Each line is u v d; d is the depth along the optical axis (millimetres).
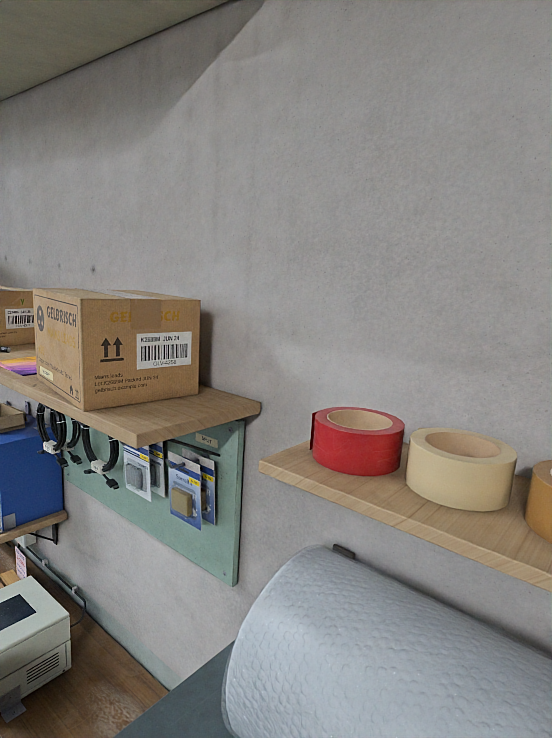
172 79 814
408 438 615
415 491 471
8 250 1326
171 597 1019
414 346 594
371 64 584
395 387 618
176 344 738
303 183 669
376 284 617
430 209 560
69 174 1068
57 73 1026
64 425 1046
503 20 487
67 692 1045
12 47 911
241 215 752
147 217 906
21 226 1255
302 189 672
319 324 682
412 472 476
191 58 779
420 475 464
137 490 928
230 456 811
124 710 1011
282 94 673
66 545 1326
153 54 837
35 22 809
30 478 1205
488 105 506
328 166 640
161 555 1023
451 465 438
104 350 663
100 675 1093
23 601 1095
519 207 500
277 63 672
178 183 838
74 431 1069
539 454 517
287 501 766
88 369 653
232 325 796
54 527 1339
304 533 751
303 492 742
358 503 451
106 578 1198
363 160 606
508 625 562
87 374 654
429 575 620
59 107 1059
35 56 946
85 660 1131
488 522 421
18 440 1164
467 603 592
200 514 807
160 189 871
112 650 1165
